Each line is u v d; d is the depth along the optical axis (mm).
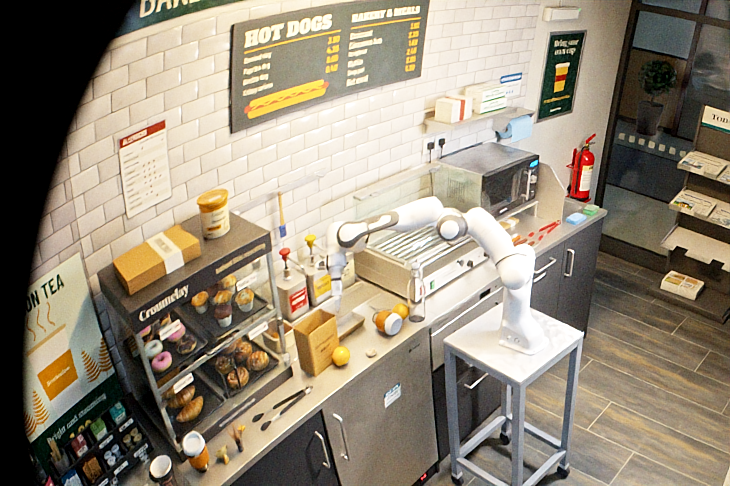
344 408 2056
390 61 2247
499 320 2603
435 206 2089
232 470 1540
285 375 1901
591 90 4134
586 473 3225
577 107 4071
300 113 1926
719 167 4226
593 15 3649
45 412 1070
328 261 1989
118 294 1160
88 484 1210
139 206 1332
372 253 2417
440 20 2416
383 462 2426
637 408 3732
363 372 2082
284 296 2066
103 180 1127
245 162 1763
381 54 2172
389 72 2278
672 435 3611
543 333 2597
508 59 3077
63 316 1104
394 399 2362
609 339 4235
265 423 1704
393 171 2656
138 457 1386
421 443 2686
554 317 3587
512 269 2230
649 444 3509
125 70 1019
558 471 3161
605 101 4405
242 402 1712
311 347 1902
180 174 1470
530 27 3103
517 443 2515
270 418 1759
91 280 1211
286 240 2163
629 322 4456
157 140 1297
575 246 3467
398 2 2085
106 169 1122
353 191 2452
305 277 2035
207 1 1198
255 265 1581
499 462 3136
